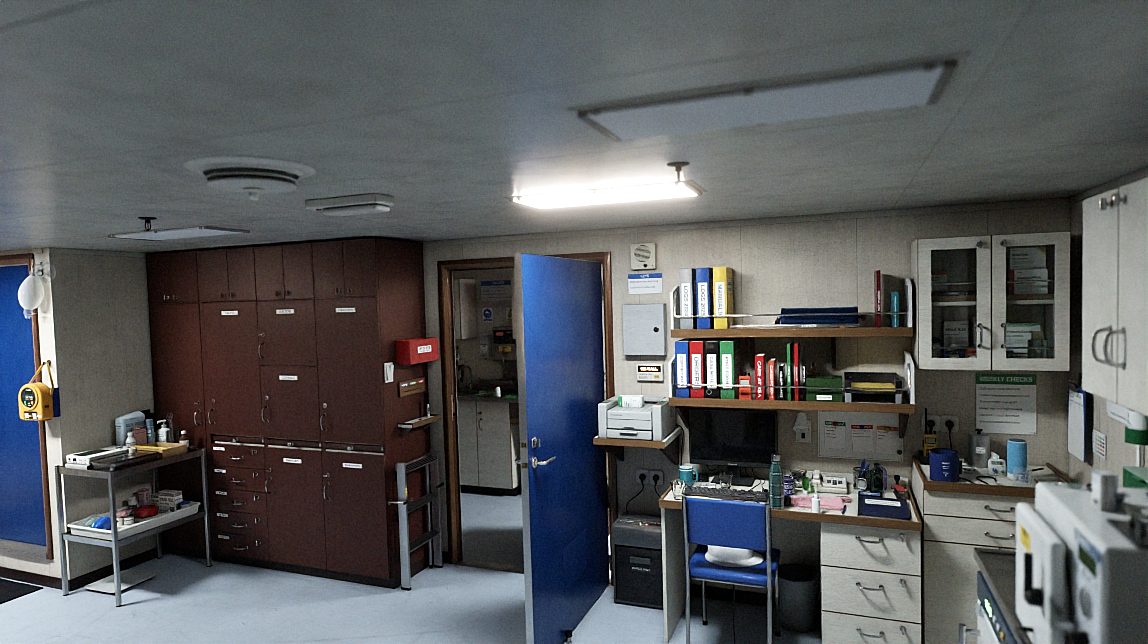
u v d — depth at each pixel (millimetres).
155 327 4743
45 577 4342
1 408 4448
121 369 4584
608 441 3637
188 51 1061
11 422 4416
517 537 4998
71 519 4276
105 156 1765
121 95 1268
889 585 2991
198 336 4592
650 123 1523
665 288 3907
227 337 4494
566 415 3505
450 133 1628
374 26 985
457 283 6365
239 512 4539
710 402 3482
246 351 4438
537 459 3161
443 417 4496
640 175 2271
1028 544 1558
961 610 2993
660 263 3910
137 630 3718
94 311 4422
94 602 4091
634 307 3907
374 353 4058
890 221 3454
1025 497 2880
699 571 3195
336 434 4197
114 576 4011
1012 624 1747
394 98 1336
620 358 4031
